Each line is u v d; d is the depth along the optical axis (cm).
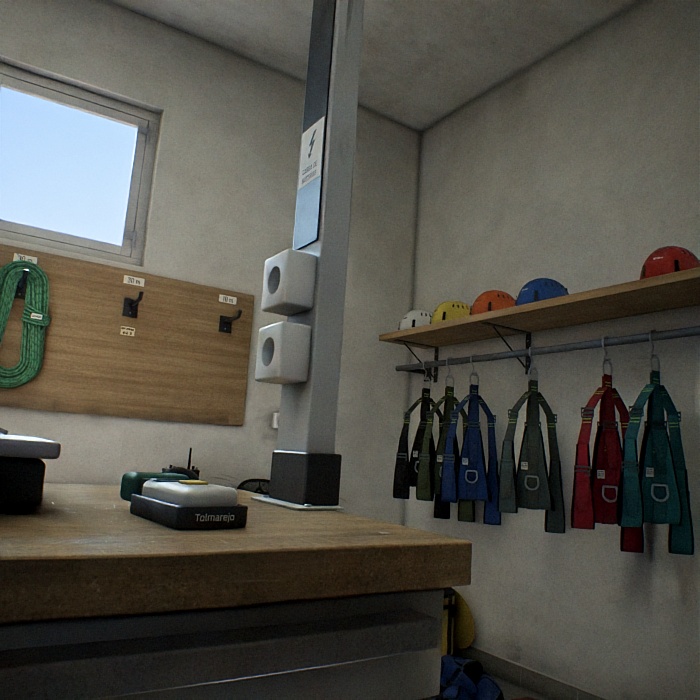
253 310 308.1
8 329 244.3
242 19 291.8
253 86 322.3
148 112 294.8
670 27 246.9
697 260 207.7
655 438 205.0
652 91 250.5
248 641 41.9
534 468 246.1
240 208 310.3
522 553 273.7
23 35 260.1
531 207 299.1
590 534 246.5
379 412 345.4
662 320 233.8
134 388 269.8
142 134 292.2
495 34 291.5
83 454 257.0
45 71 265.2
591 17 274.2
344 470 328.2
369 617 50.0
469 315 300.2
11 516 52.7
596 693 232.8
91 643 38.8
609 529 239.7
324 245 82.8
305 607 47.9
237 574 43.9
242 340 301.0
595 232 265.6
